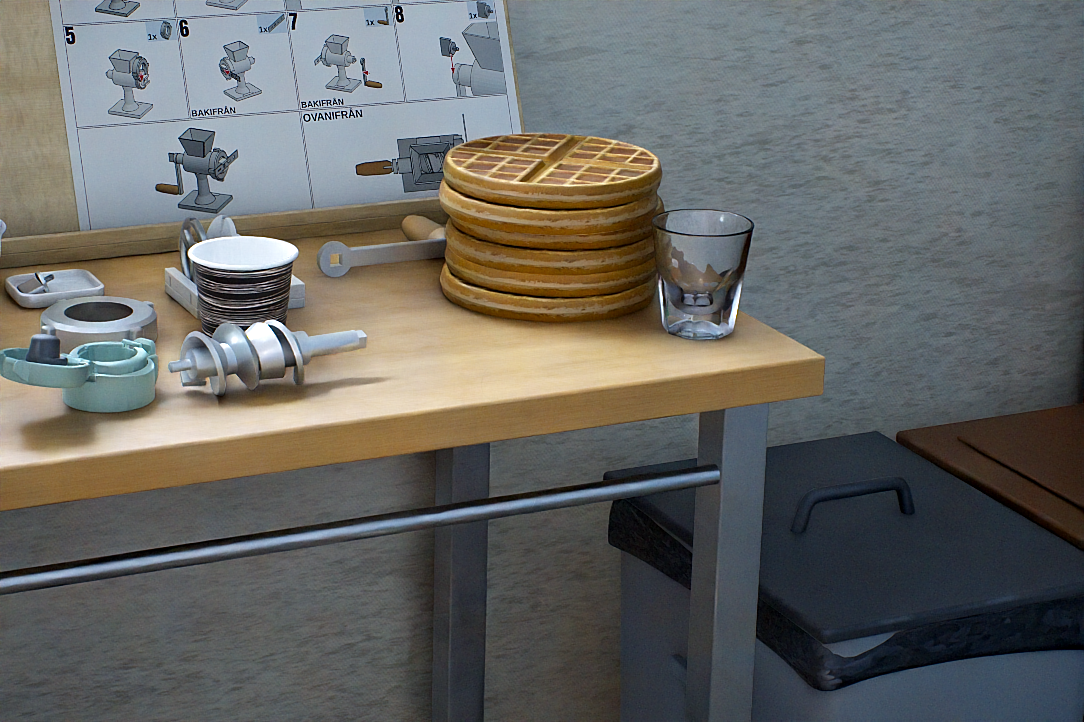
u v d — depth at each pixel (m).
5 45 2.207
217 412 1.856
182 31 2.272
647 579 2.471
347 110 2.330
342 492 2.556
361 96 2.336
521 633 2.698
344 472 2.551
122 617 2.491
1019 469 2.536
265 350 1.886
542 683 2.728
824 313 2.748
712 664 2.091
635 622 2.507
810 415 2.779
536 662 2.717
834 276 2.739
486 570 2.570
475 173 2.069
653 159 2.132
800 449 2.584
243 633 2.554
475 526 2.549
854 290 2.756
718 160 2.634
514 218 2.046
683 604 2.411
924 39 2.701
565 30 2.515
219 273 1.956
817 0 2.630
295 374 1.919
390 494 2.581
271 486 2.520
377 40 2.347
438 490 2.556
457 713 2.604
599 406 1.936
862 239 2.741
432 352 1.997
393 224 2.321
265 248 2.022
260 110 2.296
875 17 2.667
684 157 2.616
